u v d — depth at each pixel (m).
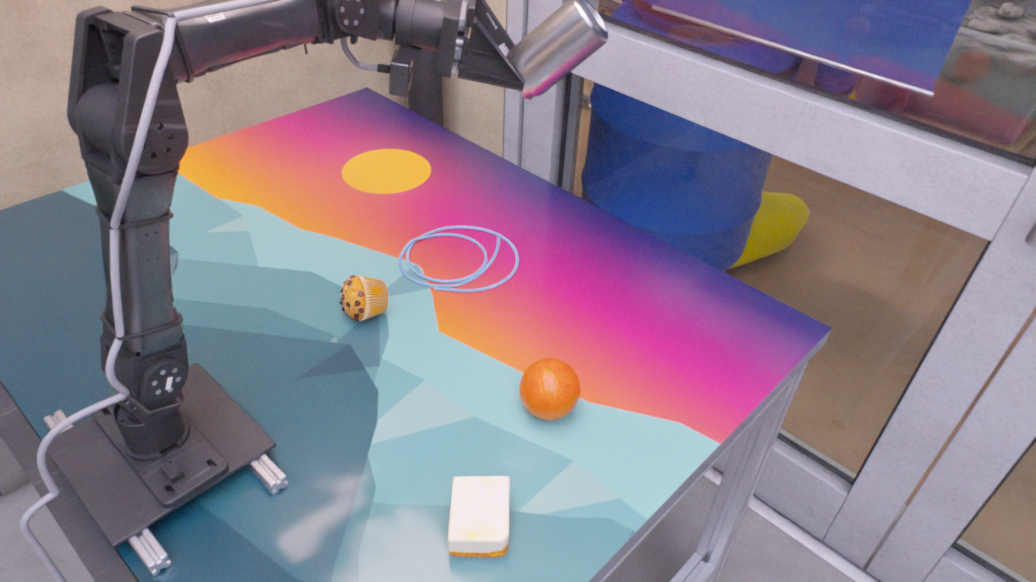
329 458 0.869
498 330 1.054
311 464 0.862
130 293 0.708
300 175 1.361
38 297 1.070
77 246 1.167
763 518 1.812
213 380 0.923
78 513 0.805
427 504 0.826
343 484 0.842
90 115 0.635
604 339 1.048
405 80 0.880
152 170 0.650
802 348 1.050
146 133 0.603
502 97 1.814
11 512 1.748
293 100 1.840
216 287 1.103
